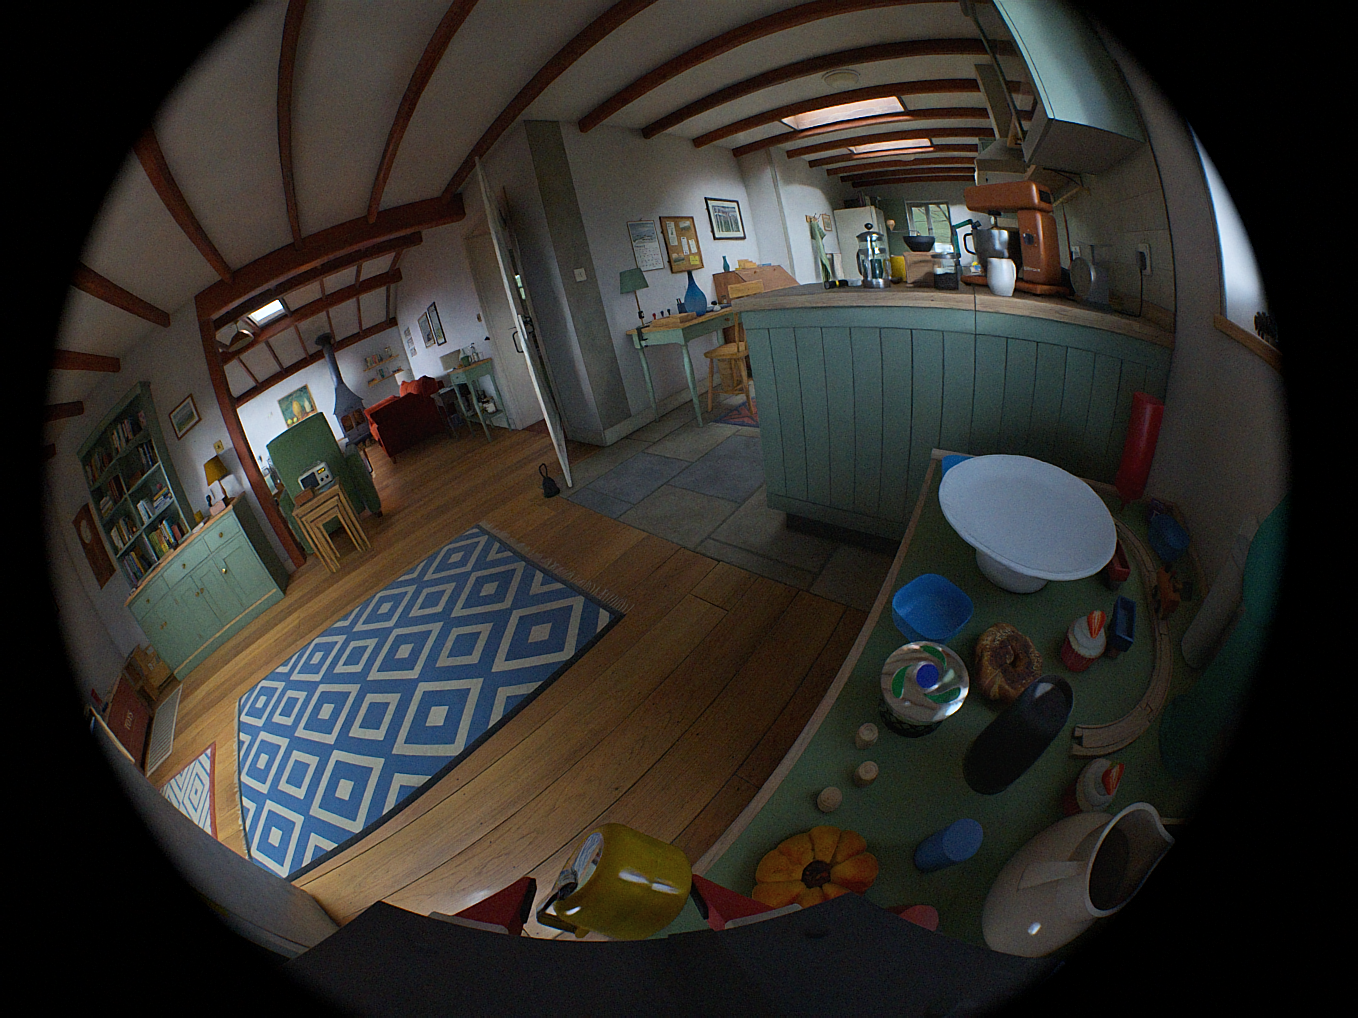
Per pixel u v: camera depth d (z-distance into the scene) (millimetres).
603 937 404
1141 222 256
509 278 1957
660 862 95
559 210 2145
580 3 737
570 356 2623
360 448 5814
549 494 2286
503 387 3653
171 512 1193
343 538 2495
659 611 1317
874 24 824
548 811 718
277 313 3305
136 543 833
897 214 4242
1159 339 305
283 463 1926
